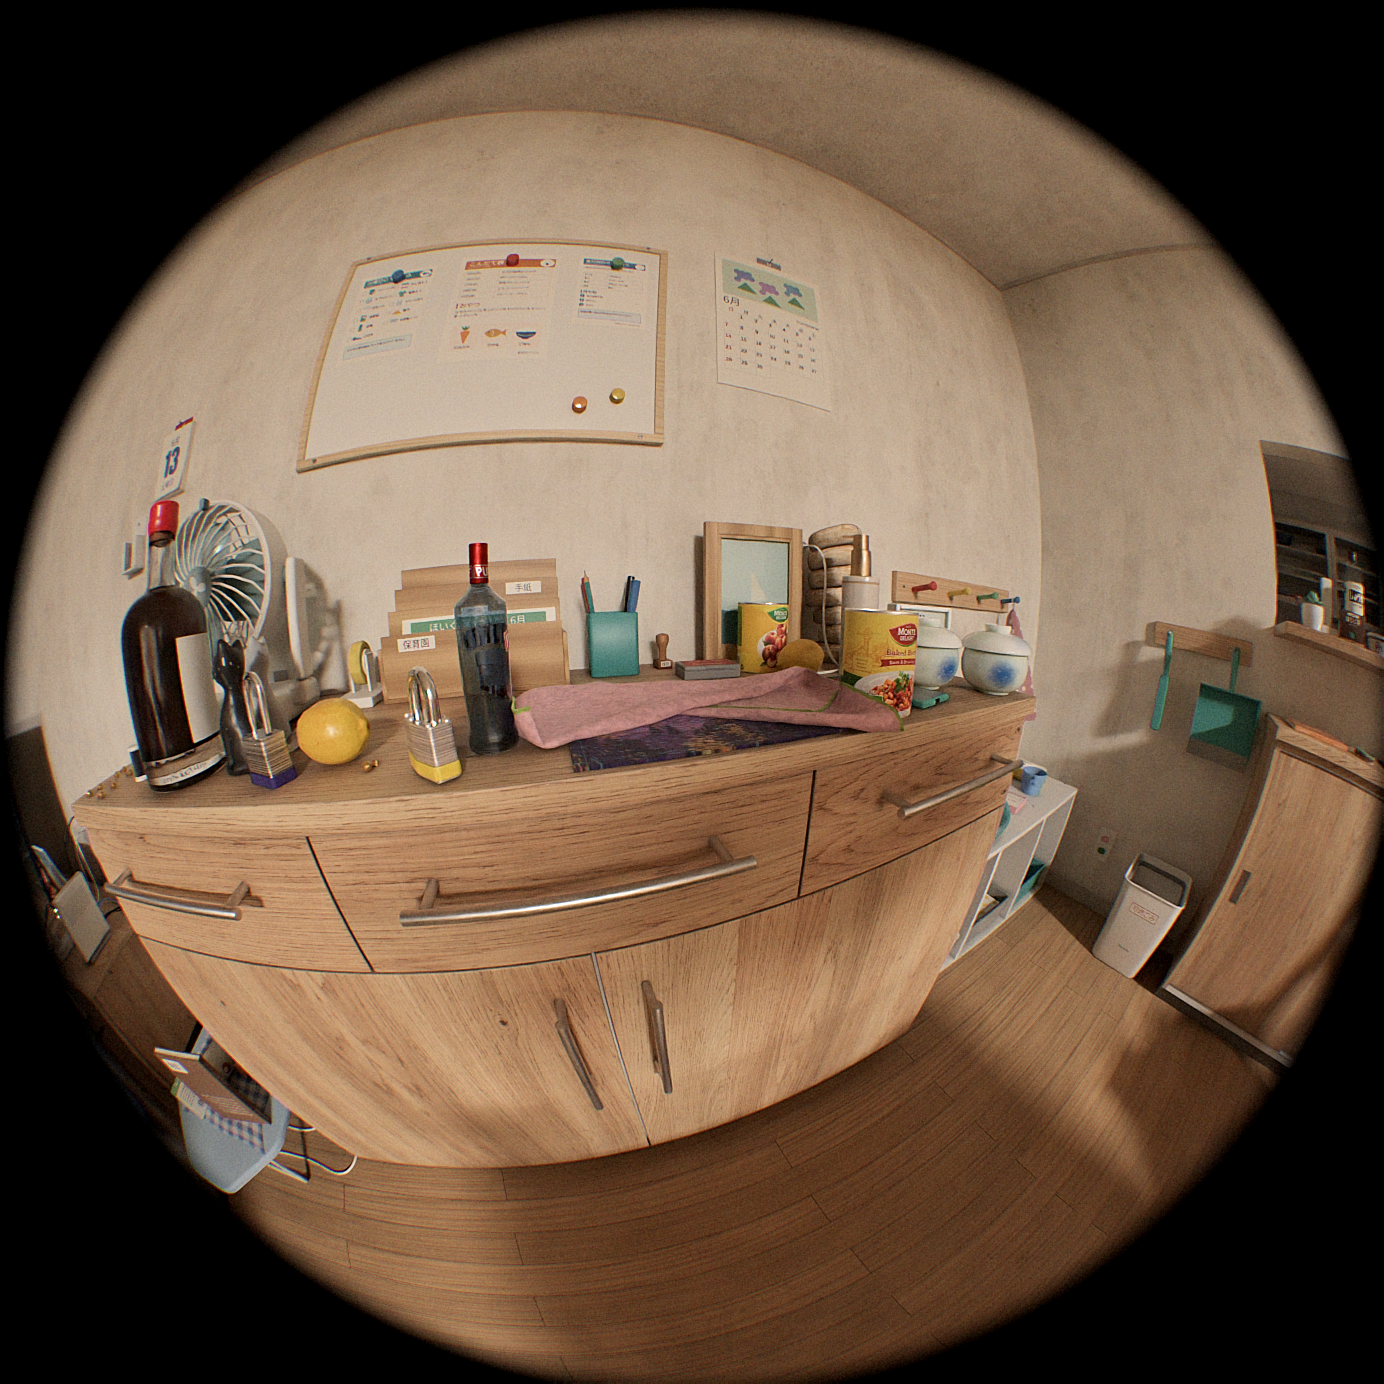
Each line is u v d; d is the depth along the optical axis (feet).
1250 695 1.364
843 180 1.597
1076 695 3.401
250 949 0.569
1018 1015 2.142
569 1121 1.175
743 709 1.169
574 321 1.555
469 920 0.684
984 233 1.725
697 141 1.164
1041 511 3.432
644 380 1.796
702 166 1.313
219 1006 0.487
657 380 1.805
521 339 1.493
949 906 1.708
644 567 2.102
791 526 2.353
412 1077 0.849
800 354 2.064
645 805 0.927
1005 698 1.469
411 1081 0.850
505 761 0.892
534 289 1.403
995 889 3.378
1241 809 1.397
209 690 0.622
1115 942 2.176
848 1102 1.837
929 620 1.562
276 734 0.645
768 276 1.820
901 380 2.387
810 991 1.418
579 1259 0.700
